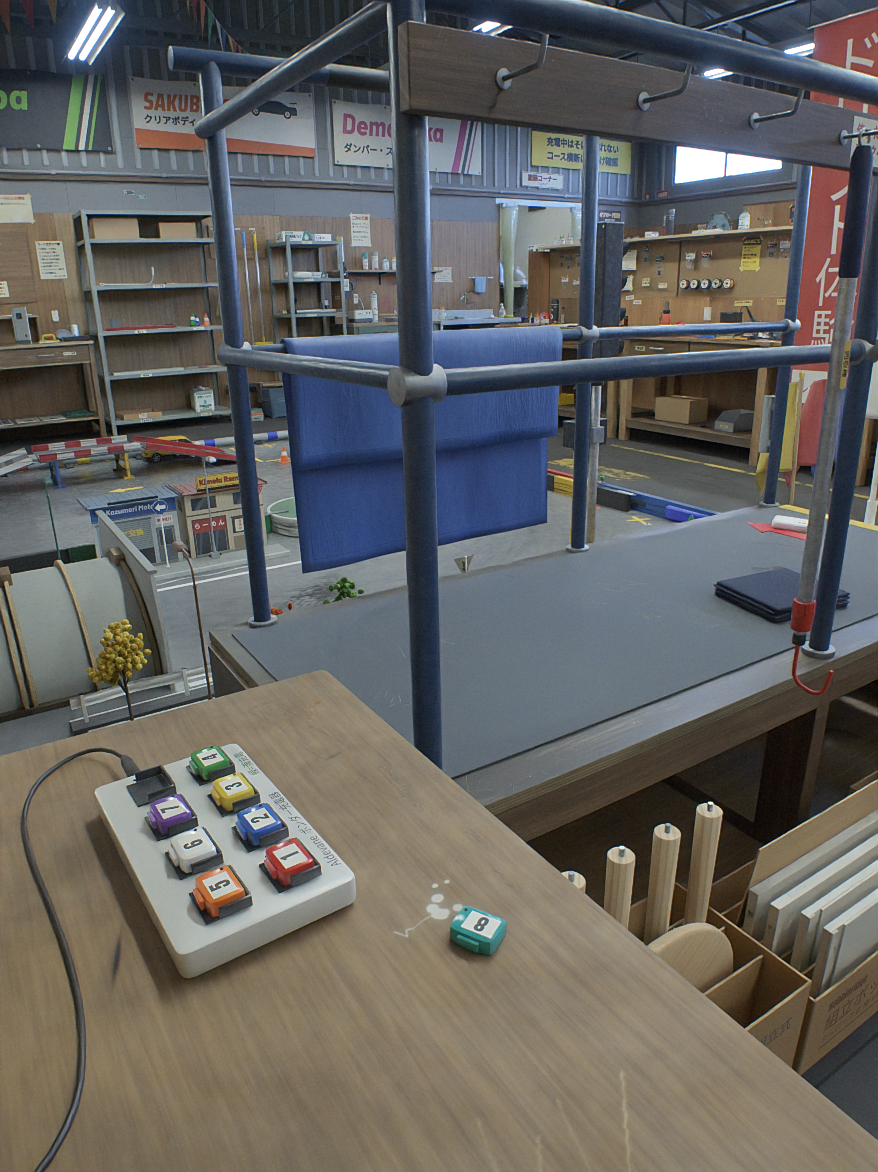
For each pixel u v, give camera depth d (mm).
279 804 490
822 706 1357
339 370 953
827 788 1672
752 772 1739
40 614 2216
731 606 1557
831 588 1300
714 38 846
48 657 2156
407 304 752
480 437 1653
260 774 522
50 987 381
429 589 855
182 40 6418
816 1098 317
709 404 5883
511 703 1207
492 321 8272
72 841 489
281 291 7557
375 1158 301
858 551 1868
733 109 864
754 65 890
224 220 1269
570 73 743
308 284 7677
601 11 763
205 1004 372
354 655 1382
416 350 766
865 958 1137
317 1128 313
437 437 1599
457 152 8042
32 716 2120
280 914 403
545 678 1283
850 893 1120
